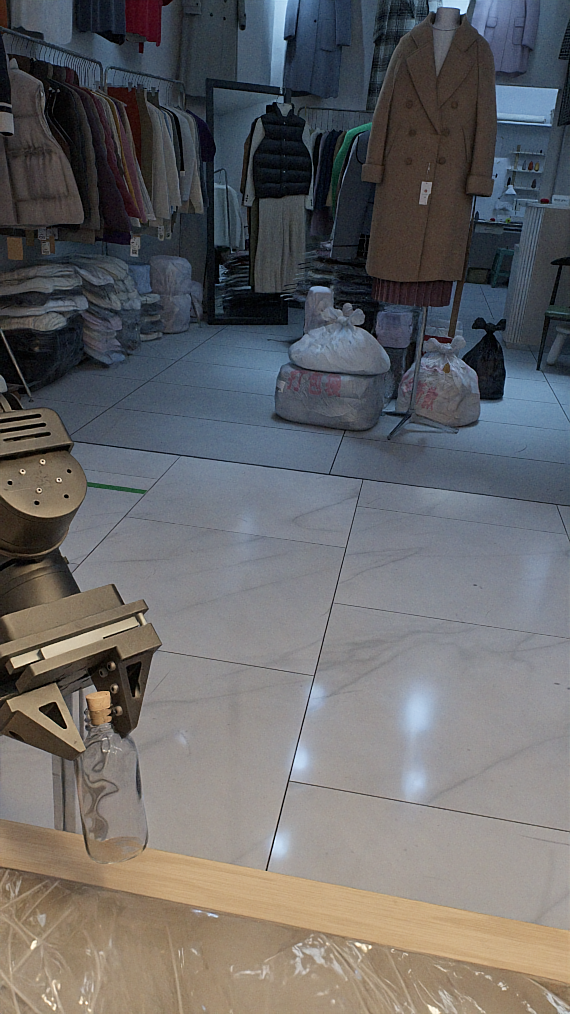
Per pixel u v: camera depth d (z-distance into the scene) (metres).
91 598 0.522
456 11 3.510
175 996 0.480
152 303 5.686
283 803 1.688
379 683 2.106
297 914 0.539
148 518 2.955
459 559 2.833
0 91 3.334
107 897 0.540
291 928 0.528
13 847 0.572
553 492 3.529
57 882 0.547
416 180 3.672
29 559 0.510
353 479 3.491
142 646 0.518
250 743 1.850
